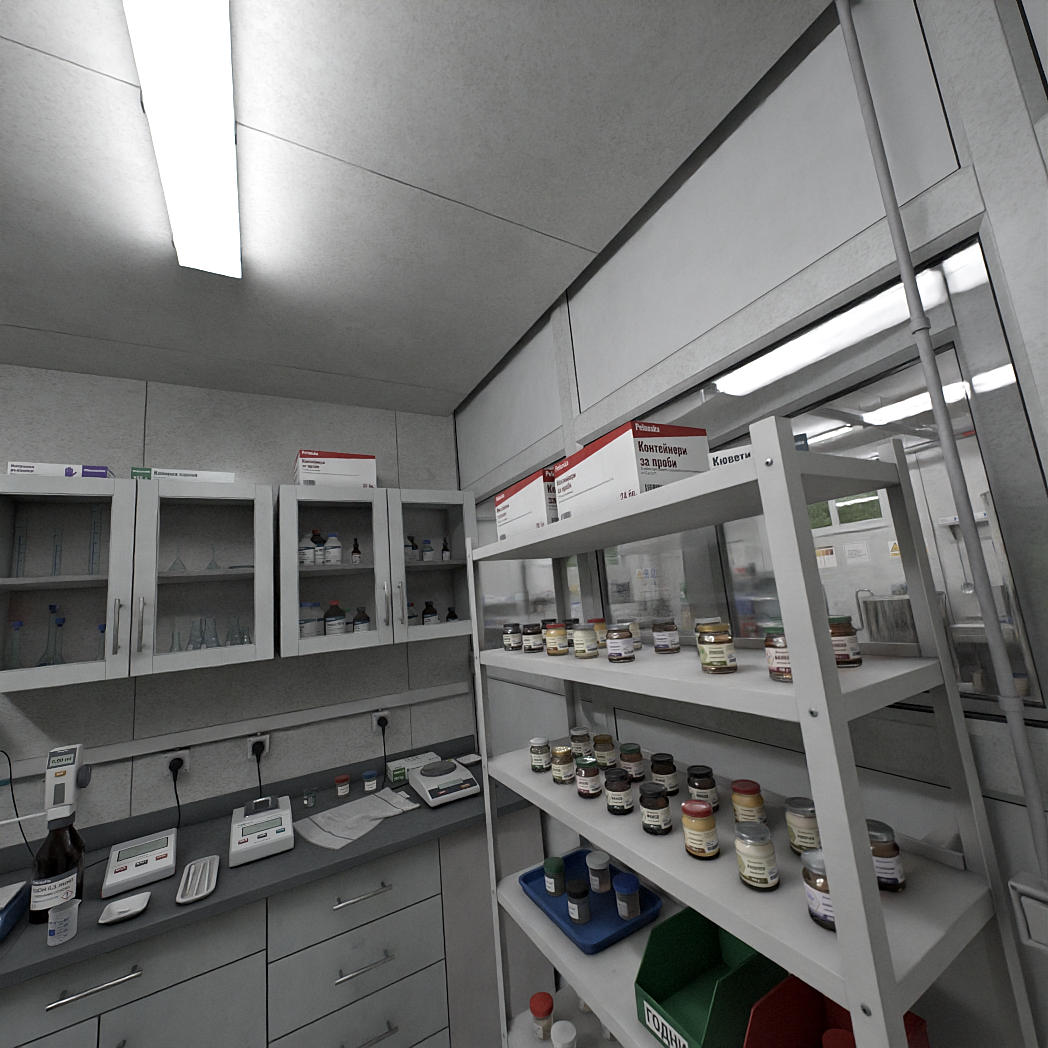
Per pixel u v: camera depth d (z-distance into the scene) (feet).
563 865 3.991
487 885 5.232
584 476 3.386
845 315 9.780
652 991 2.818
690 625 13.310
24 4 2.424
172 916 3.818
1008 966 2.023
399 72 2.884
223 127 2.967
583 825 3.029
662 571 30.337
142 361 5.711
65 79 2.765
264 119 3.084
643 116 3.288
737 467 2.055
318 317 5.174
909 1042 2.079
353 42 2.712
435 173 3.579
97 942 3.582
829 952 1.807
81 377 5.848
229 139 3.044
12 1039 3.402
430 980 4.783
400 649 7.138
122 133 3.091
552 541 3.565
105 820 5.244
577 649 3.394
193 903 3.972
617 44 2.840
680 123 3.362
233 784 5.857
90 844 5.118
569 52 2.859
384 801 5.712
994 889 2.080
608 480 3.131
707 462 3.157
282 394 6.866
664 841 2.695
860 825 1.695
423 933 4.829
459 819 5.079
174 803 5.553
